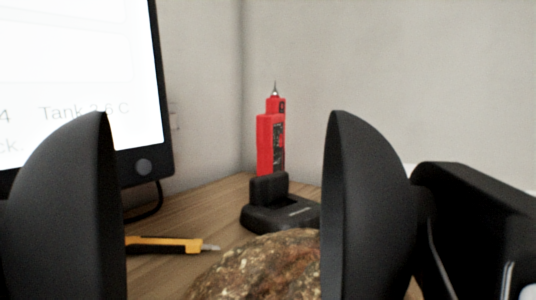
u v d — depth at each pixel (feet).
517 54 1.419
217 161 2.275
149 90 0.845
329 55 1.942
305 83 2.073
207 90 2.098
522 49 1.406
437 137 1.669
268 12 2.143
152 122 0.859
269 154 1.751
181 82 1.905
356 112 1.905
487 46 1.477
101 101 0.748
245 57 2.326
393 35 1.708
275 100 1.888
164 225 1.459
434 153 1.691
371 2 1.744
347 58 1.879
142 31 0.816
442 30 1.571
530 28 1.379
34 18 0.633
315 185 2.165
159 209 1.652
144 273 1.078
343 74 1.911
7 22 0.601
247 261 0.692
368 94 1.844
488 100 1.511
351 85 1.894
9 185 0.624
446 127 1.635
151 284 1.018
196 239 1.234
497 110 1.497
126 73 0.791
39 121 0.653
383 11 1.716
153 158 0.874
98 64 0.736
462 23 1.518
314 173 2.153
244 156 2.502
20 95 0.624
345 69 1.898
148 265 1.127
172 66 1.833
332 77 1.956
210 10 2.024
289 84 2.146
